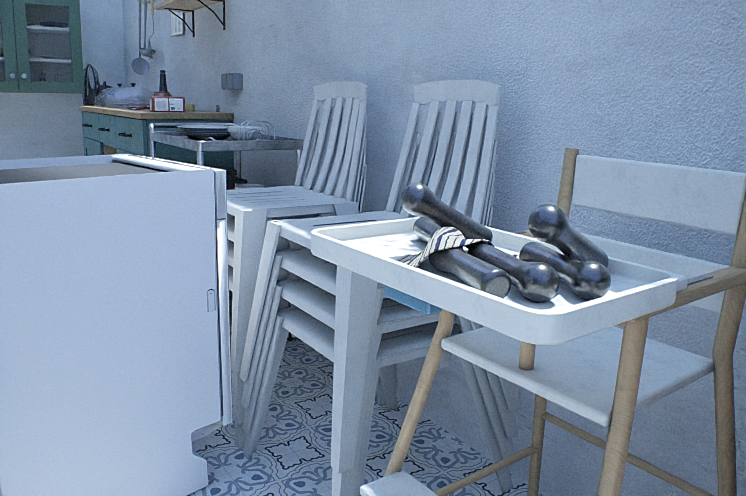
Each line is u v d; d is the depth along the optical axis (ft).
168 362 4.623
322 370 7.444
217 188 4.669
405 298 2.517
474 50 5.277
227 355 5.028
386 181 6.562
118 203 4.116
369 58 6.576
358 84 6.249
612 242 3.694
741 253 3.062
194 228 4.574
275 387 6.963
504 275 2.223
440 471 5.455
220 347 4.962
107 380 4.290
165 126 8.812
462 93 5.051
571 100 4.512
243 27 9.178
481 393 4.912
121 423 4.428
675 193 3.364
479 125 4.834
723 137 3.629
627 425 2.604
